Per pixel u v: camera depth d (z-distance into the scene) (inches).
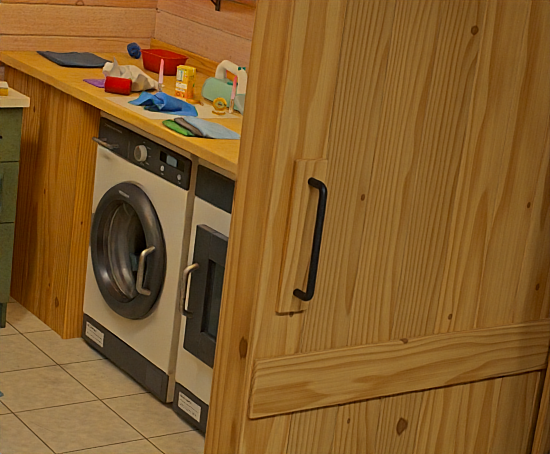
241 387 106.30
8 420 163.62
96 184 184.05
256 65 102.12
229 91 178.97
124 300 176.85
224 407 108.50
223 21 199.28
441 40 104.29
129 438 162.94
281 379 104.01
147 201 171.33
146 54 199.10
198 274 161.34
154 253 169.27
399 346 110.42
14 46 202.52
